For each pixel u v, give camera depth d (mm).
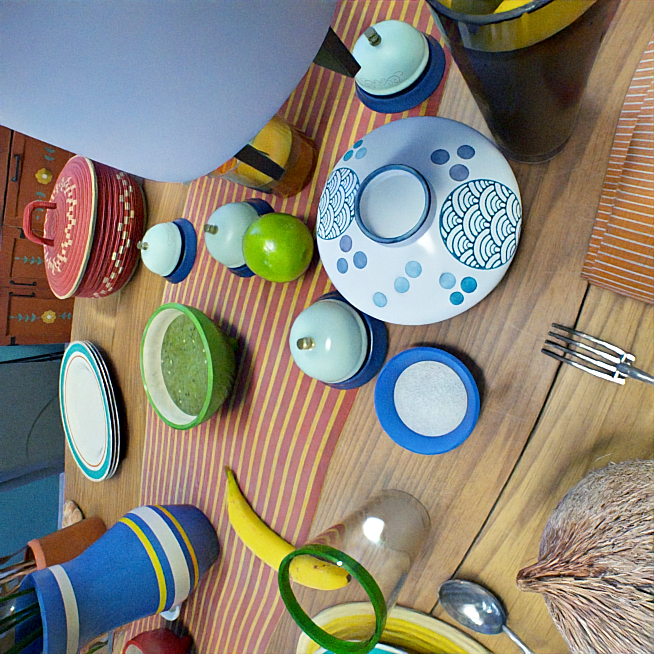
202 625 434
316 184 319
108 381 513
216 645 417
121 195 433
